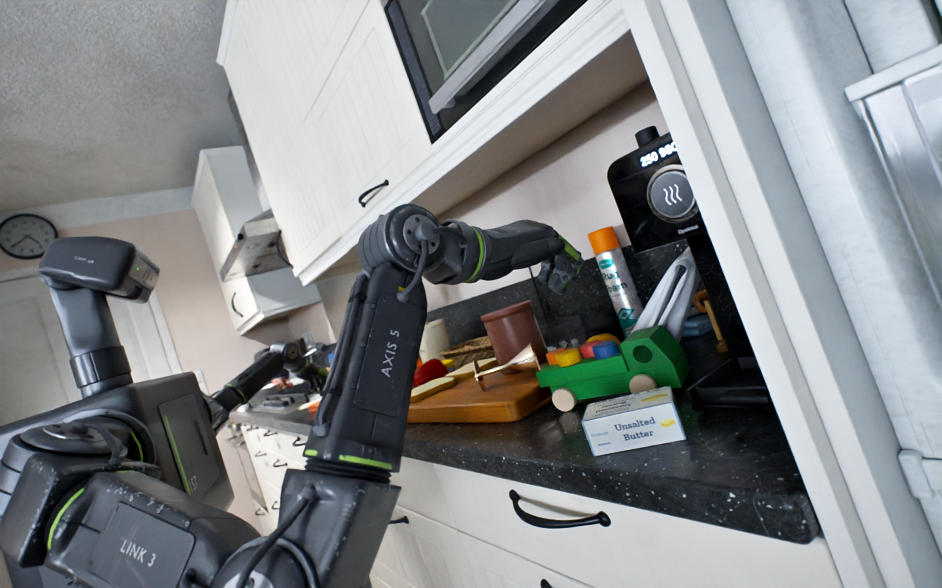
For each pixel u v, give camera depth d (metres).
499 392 0.829
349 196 1.378
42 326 2.963
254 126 1.910
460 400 0.872
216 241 3.186
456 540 0.852
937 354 0.346
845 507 0.341
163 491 0.426
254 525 3.285
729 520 0.385
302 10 1.312
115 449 0.462
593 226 1.186
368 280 0.403
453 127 0.925
